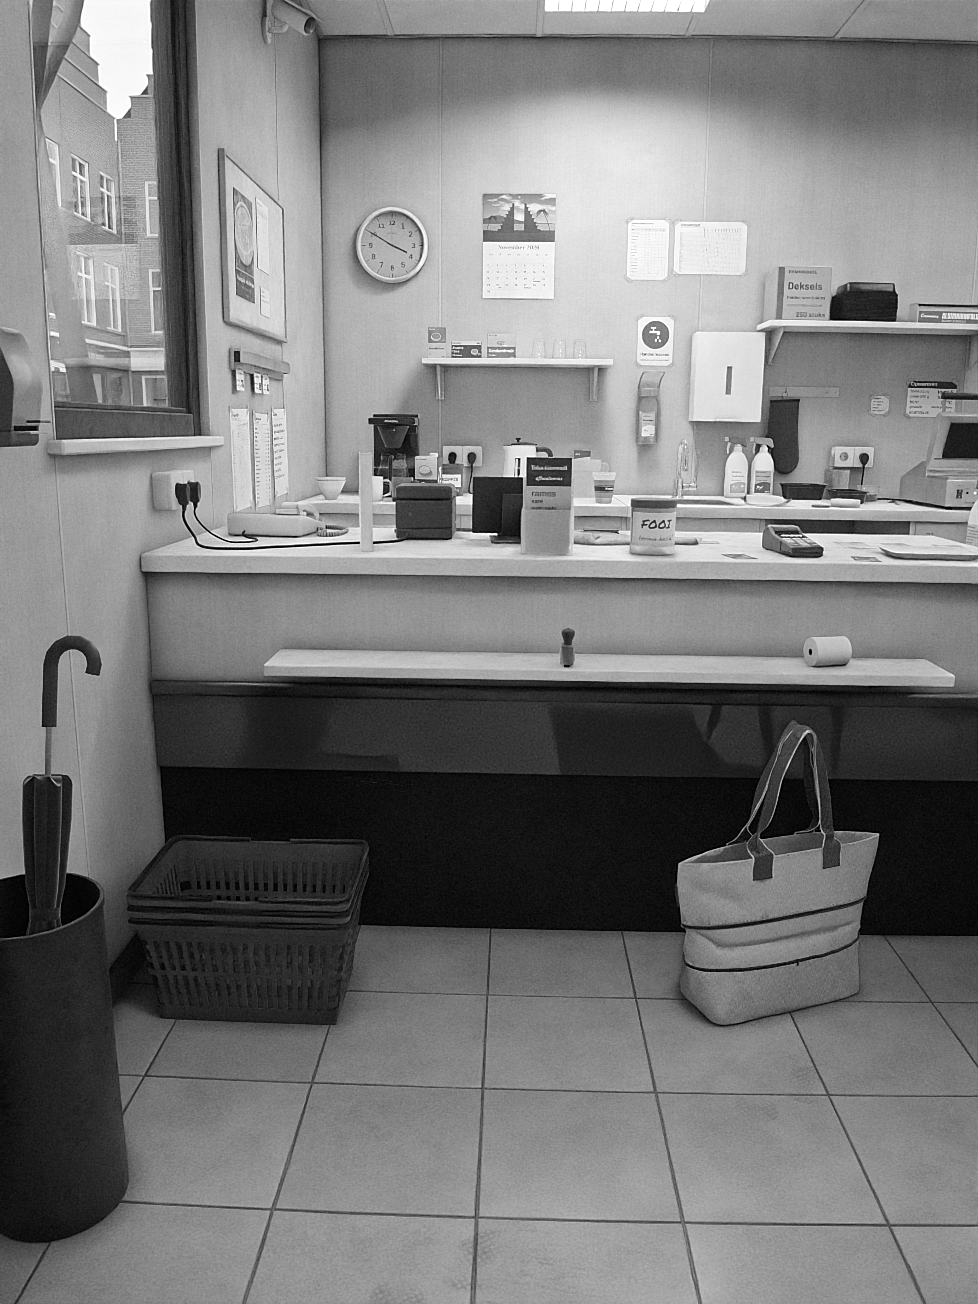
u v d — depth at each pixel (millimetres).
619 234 4142
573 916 2393
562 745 2283
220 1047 1925
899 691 2236
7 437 1442
